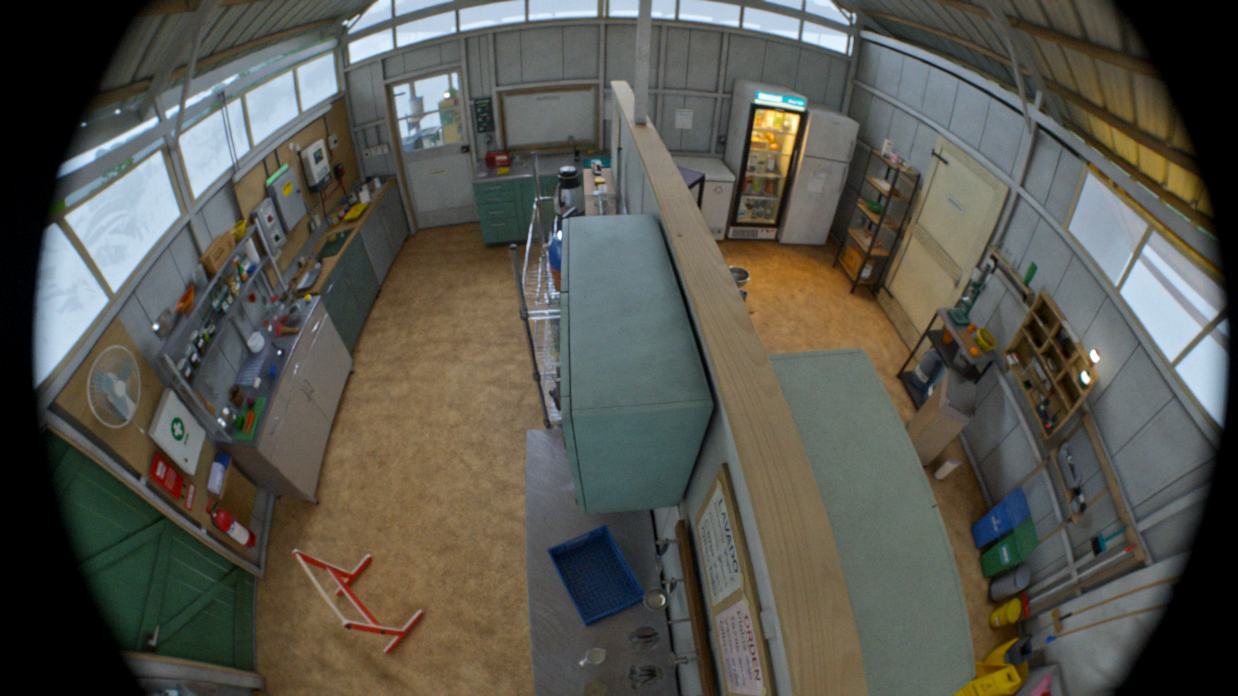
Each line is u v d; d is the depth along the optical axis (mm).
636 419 739
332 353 2816
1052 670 783
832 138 3755
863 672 342
